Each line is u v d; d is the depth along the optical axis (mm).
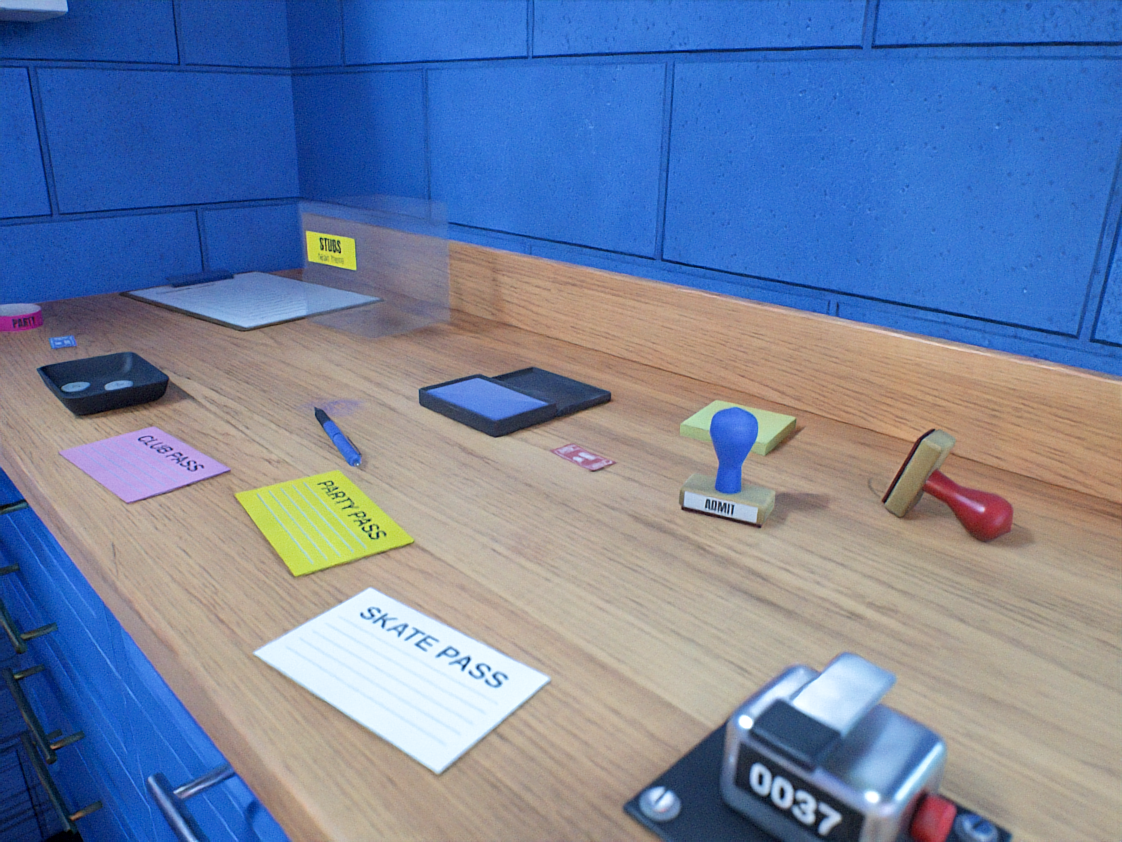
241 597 450
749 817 306
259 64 1264
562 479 606
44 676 1029
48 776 956
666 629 433
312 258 963
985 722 368
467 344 944
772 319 757
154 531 517
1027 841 306
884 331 684
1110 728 365
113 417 702
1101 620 446
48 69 1069
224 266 1313
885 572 491
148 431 667
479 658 402
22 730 1273
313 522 529
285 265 1387
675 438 687
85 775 967
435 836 305
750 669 403
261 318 1018
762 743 264
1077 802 324
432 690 379
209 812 550
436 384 756
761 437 665
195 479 585
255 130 1288
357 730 356
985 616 449
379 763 338
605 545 515
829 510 568
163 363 850
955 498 531
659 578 480
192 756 545
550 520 545
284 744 347
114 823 891
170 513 540
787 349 753
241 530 521
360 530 521
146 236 1216
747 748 296
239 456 631
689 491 554
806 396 750
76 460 610
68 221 1136
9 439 650
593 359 899
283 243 1373
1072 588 477
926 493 597
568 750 348
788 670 325
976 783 334
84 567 520
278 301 1108
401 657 401
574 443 672
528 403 718
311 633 418
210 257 1293
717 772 333
